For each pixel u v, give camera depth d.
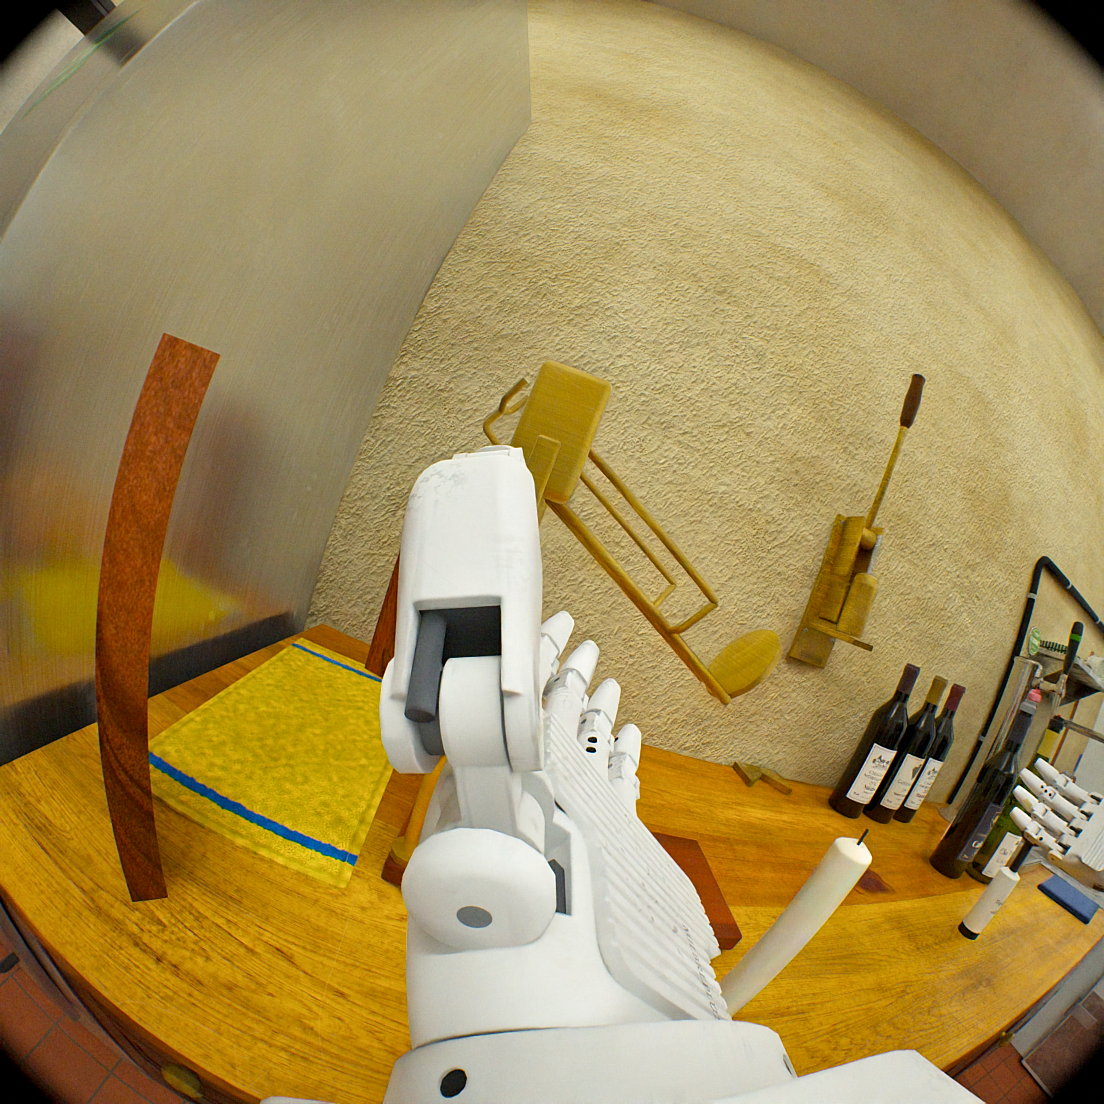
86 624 0.224
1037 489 0.663
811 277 0.636
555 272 0.638
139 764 0.127
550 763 0.066
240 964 0.128
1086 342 0.627
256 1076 0.068
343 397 0.543
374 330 0.540
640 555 0.669
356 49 0.192
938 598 0.678
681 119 0.609
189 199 0.173
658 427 0.657
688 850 0.375
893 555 0.672
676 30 0.575
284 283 0.328
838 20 0.366
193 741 0.274
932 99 0.440
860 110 0.590
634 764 0.164
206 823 0.208
